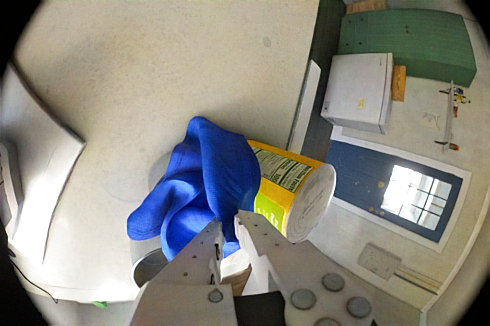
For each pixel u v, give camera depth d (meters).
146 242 0.115
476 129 0.750
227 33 0.136
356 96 1.583
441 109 1.151
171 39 0.108
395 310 1.002
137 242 0.117
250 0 0.135
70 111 0.074
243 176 0.123
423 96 1.337
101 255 0.109
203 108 0.147
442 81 1.088
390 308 1.058
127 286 0.132
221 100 0.157
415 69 1.266
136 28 0.087
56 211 0.075
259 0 0.141
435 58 0.899
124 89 0.099
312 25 0.207
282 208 0.110
